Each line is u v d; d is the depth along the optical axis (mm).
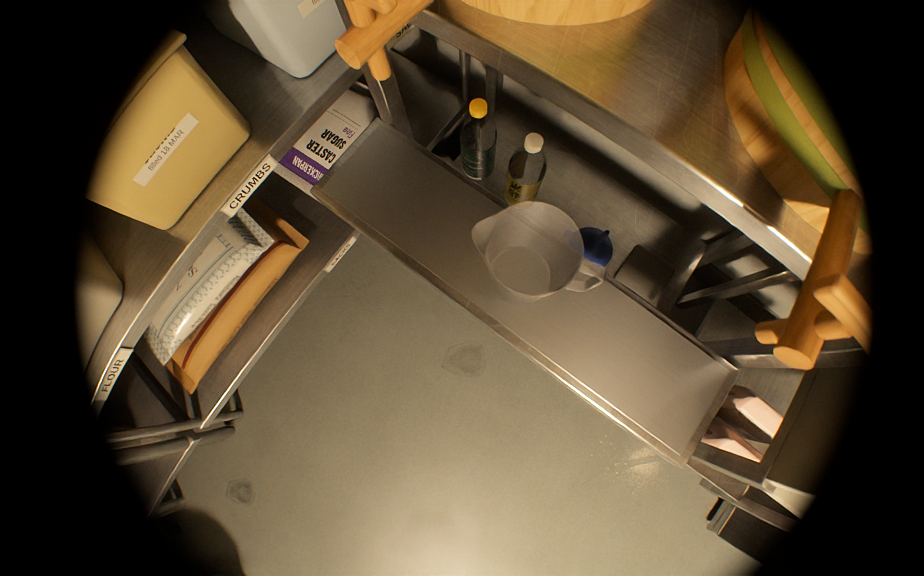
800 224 265
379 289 1077
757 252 794
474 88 995
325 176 589
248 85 558
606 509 944
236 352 866
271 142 533
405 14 244
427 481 968
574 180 922
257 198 901
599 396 511
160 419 813
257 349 867
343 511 952
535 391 1012
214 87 432
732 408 655
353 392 1018
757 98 248
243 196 537
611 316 532
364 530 941
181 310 722
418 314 1060
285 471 975
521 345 530
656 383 512
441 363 1031
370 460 980
